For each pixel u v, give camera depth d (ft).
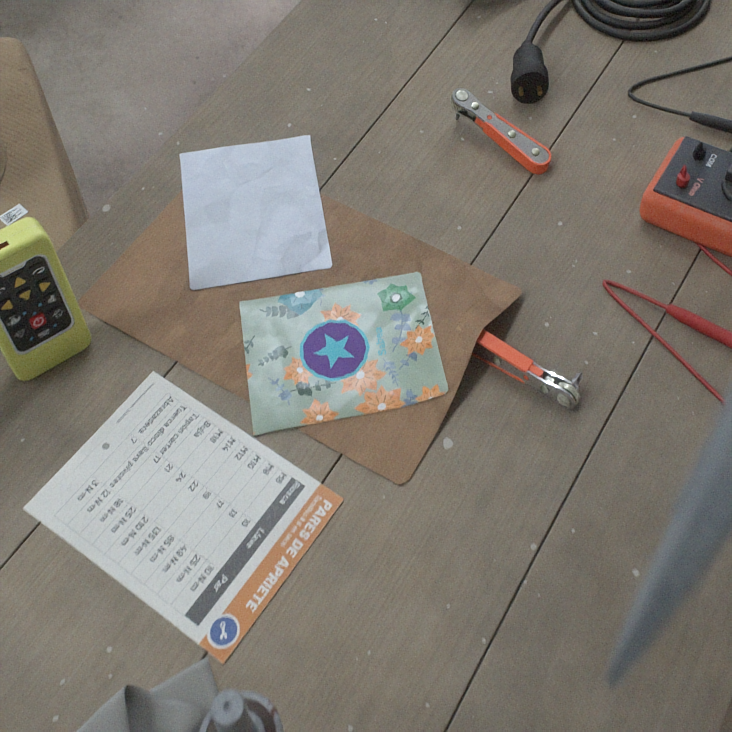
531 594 2.427
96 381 2.830
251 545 2.525
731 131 3.236
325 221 3.133
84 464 2.678
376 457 2.648
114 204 3.211
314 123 3.389
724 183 2.954
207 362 2.845
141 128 7.810
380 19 3.678
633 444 2.647
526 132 3.322
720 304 2.892
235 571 2.488
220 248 3.081
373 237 3.087
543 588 2.435
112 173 7.548
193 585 2.473
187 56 8.266
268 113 3.425
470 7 3.693
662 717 2.263
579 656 2.341
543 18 3.542
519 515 2.544
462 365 2.736
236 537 2.539
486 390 2.760
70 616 2.449
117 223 3.165
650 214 3.014
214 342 2.885
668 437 2.655
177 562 2.509
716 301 2.899
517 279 2.976
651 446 2.642
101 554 2.531
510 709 2.281
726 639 2.355
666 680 2.306
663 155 3.233
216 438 2.705
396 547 2.508
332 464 2.650
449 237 3.080
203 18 8.528
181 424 2.735
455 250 3.050
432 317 2.875
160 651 2.389
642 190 3.153
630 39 3.535
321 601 2.438
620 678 0.824
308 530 2.541
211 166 3.281
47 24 8.531
